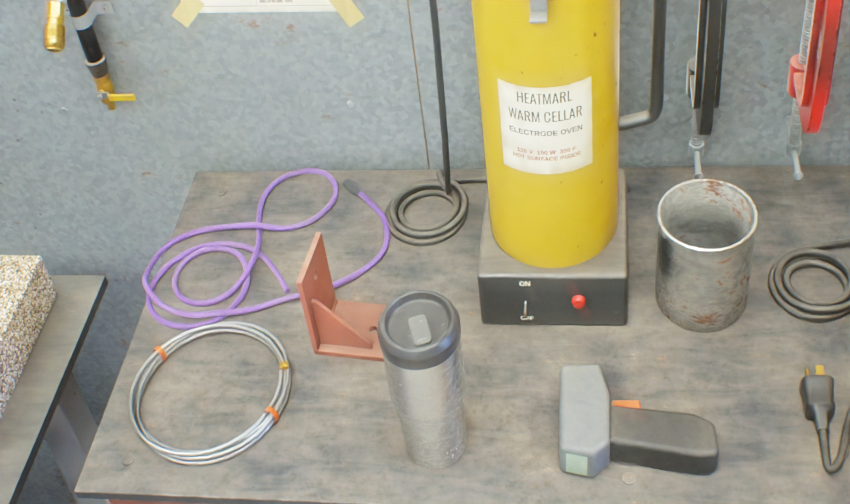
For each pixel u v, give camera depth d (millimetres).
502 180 1180
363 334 1288
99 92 1424
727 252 1157
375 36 1362
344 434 1201
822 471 1099
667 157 1424
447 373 1063
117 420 1253
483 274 1234
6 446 1247
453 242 1383
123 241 1653
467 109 1415
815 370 1183
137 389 1267
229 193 1500
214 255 1420
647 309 1270
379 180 1481
